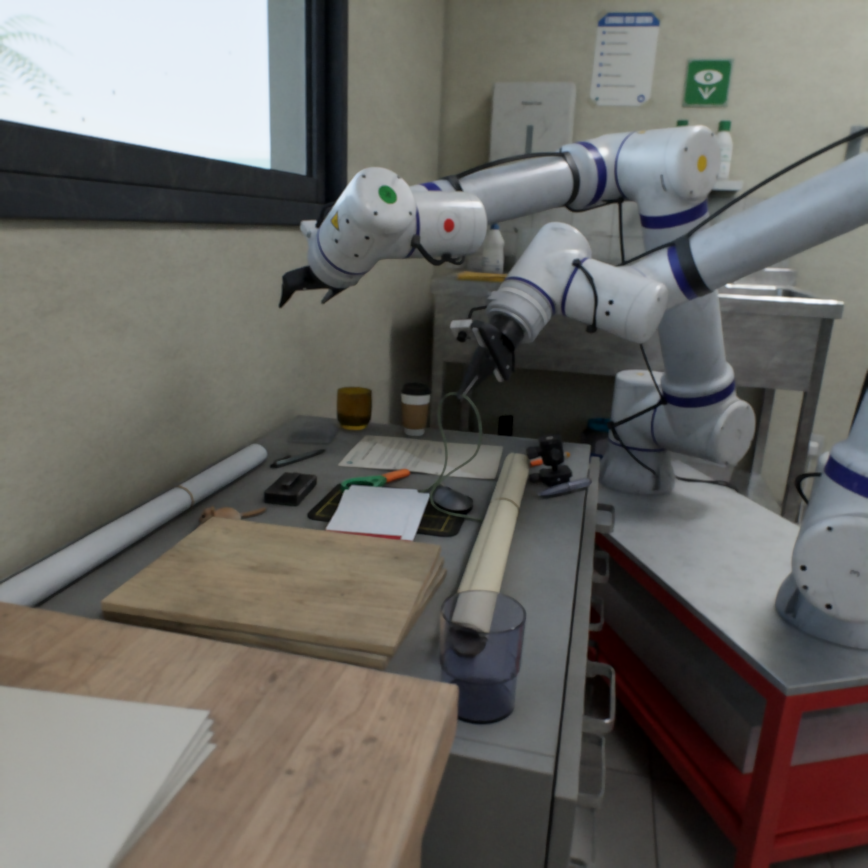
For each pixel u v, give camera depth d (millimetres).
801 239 1094
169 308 1179
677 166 1319
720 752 1336
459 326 1197
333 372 1935
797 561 1015
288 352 1644
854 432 999
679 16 2484
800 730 1285
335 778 462
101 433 1048
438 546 953
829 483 1013
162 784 443
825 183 1060
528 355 2291
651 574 1403
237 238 1368
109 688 540
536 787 620
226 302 1353
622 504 1734
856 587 981
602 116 2623
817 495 1040
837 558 986
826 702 1082
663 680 1522
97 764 456
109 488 1079
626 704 1518
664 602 1365
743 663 1149
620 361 2228
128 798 431
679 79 2534
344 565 890
